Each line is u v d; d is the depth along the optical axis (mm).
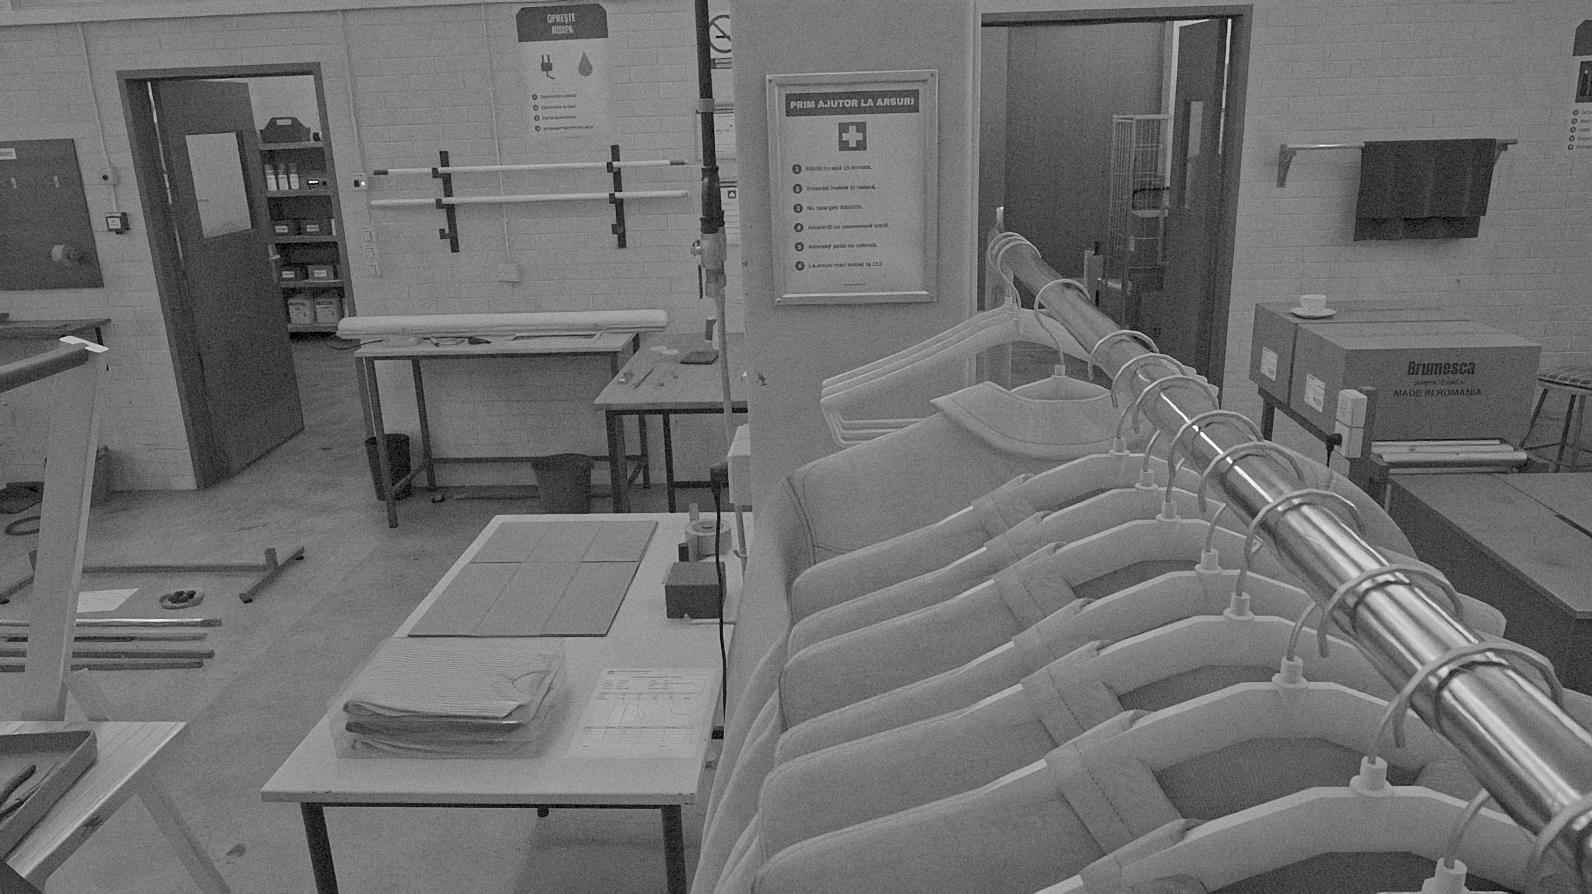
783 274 1658
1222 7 4909
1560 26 4863
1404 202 4972
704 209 1759
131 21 5163
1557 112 4969
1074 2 4938
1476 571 2773
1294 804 370
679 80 5122
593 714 1900
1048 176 9547
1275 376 4055
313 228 9330
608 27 5068
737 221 5292
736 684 912
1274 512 419
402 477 5564
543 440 5673
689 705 1918
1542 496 3018
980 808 456
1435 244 5166
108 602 4498
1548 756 256
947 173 1611
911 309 1672
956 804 459
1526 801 256
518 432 5667
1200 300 5466
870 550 748
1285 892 392
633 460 5599
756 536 934
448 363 5578
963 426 916
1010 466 931
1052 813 453
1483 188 4935
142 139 5365
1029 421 917
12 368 1202
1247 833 372
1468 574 2811
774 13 1559
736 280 5382
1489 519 2873
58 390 1332
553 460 5348
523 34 5094
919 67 1570
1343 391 3241
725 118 5156
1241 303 5293
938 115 1588
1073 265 9759
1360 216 5000
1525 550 2676
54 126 5325
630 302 5440
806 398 1721
